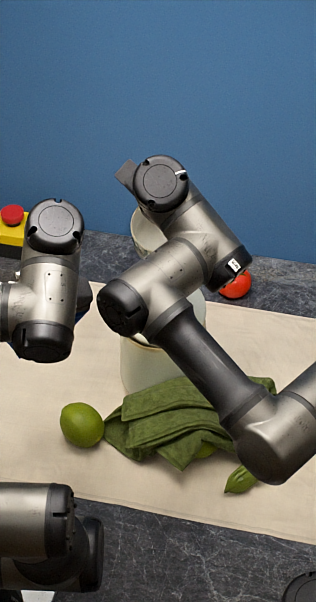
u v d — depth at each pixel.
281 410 1.244
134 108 1.910
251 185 1.952
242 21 1.749
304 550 1.617
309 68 1.772
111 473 1.723
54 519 1.169
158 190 1.305
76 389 1.844
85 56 1.866
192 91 1.857
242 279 1.953
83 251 2.079
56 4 1.815
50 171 2.049
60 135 1.989
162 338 1.266
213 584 1.584
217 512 1.667
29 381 1.860
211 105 1.865
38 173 2.060
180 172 1.305
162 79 1.857
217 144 1.914
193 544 1.631
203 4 1.747
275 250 2.034
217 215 1.334
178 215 1.319
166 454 1.691
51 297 1.226
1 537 1.173
